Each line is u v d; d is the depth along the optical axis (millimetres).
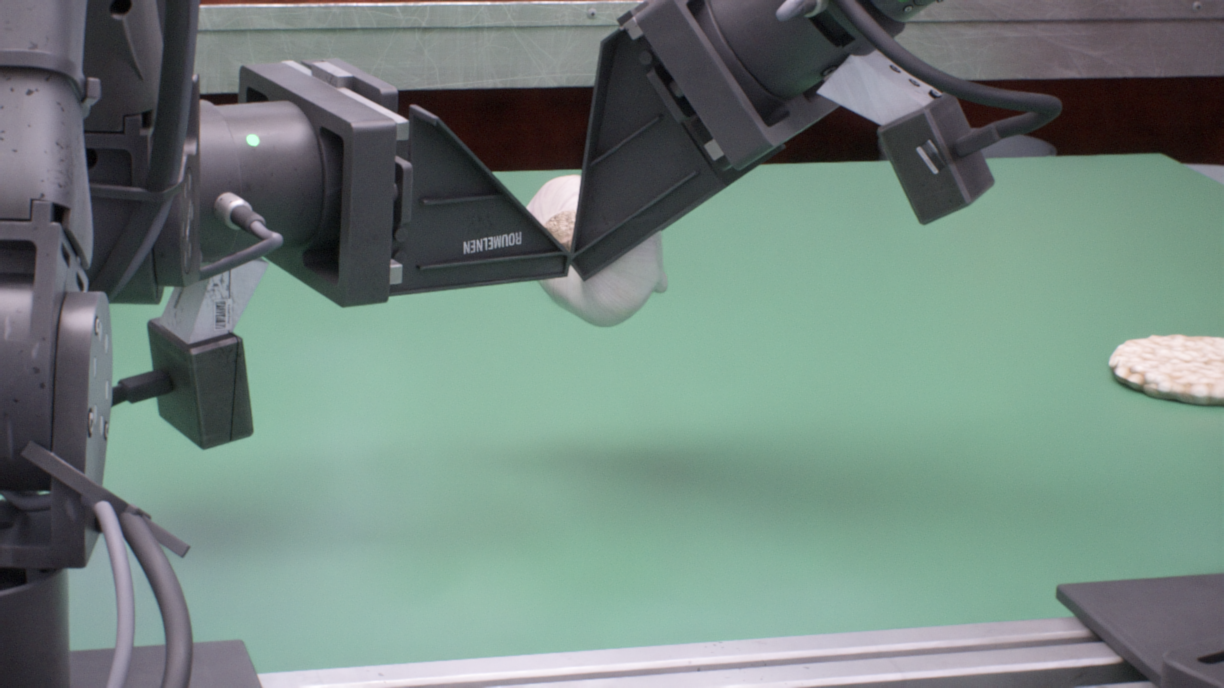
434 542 1192
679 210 1202
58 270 819
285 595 1131
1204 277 1642
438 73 1925
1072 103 2371
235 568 1157
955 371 1450
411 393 1386
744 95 1166
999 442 1343
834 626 1118
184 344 1149
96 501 804
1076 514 1251
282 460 1286
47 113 830
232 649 952
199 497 1236
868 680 964
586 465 1292
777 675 962
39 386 807
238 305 1157
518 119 2261
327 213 1146
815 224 1732
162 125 984
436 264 1169
